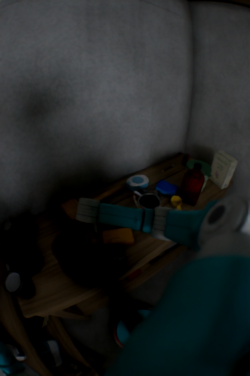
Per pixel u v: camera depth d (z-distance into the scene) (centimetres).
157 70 59.5
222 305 5.3
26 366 7.9
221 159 71.0
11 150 46.0
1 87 30.9
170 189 73.7
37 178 58.8
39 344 37.1
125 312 86.7
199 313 5.7
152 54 52.3
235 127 67.6
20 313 57.3
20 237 43.8
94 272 39.8
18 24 16.4
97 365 44.1
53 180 64.1
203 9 27.4
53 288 41.3
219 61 51.9
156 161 97.9
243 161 71.9
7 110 37.2
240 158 73.0
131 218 36.6
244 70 43.1
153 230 35.3
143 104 68.0
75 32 31.5
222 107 68.5
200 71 66.2
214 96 69.0
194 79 73.1
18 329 26.0
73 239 43.4
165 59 57.0
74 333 78.7
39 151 53.4
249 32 20.2
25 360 16.3
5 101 34.9
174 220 28.3
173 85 69.9
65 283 43.2
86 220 35.6
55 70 38.7
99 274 46.3
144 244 54.8
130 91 60.1
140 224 36.3
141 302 101.1
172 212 30.1
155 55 53.3
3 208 54.7
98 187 81.9
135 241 56.0
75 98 49.7
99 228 61.1
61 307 41.3
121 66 50.3
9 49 23.0
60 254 39.6
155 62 56.0
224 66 51.6
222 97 65.0
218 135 80.1
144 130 77.9
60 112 49.7
